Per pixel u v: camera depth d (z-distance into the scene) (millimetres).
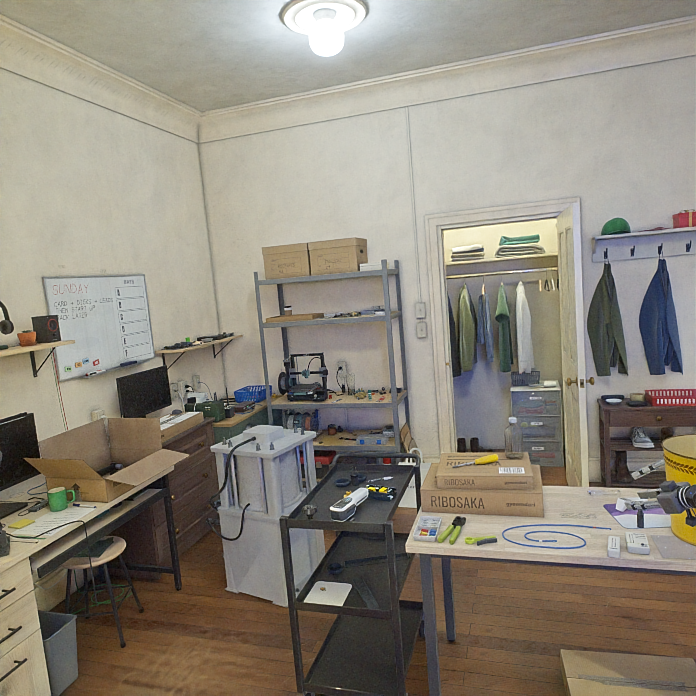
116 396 3759
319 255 4312
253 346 5004
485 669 2385
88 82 3581
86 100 3607
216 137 4809
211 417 4034
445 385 4527
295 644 2182
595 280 4105
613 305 3970
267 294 4893
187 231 4663
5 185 3011
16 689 2165
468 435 5323
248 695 2352
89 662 2656
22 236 3100
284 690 2363
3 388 2944
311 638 2693
